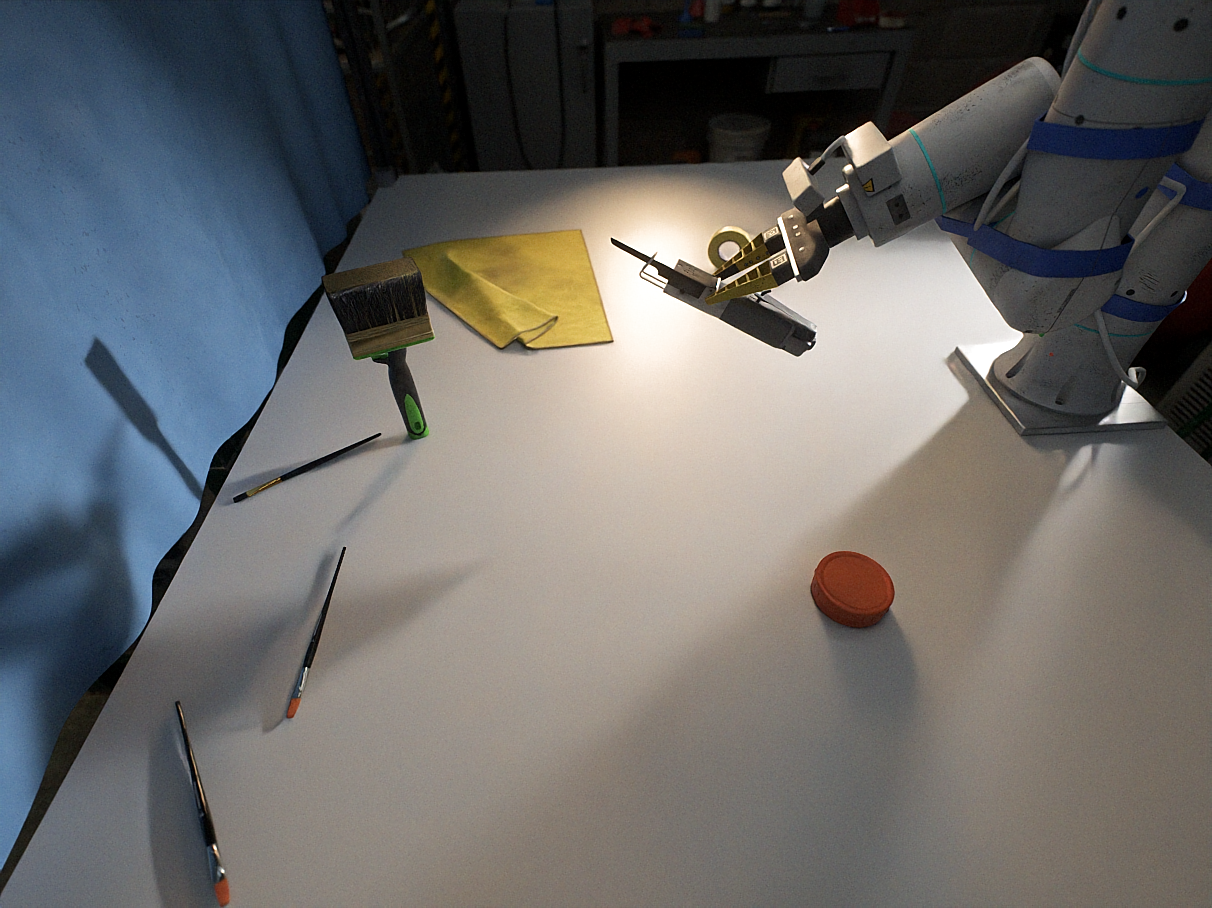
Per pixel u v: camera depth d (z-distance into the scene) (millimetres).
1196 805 524
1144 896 481
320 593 684
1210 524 730
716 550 715
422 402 918
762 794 532
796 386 928
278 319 1038
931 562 698
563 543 727
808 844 506
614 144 2579
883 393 912
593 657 624
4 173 559
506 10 2345
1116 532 724
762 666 614
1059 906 476
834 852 502
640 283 1156
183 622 663
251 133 960
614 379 949
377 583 692
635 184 1492
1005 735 564
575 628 647
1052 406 852
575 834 513
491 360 990
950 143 606
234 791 543
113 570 628
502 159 2726
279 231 1041
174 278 749
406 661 625
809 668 612
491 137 2660
